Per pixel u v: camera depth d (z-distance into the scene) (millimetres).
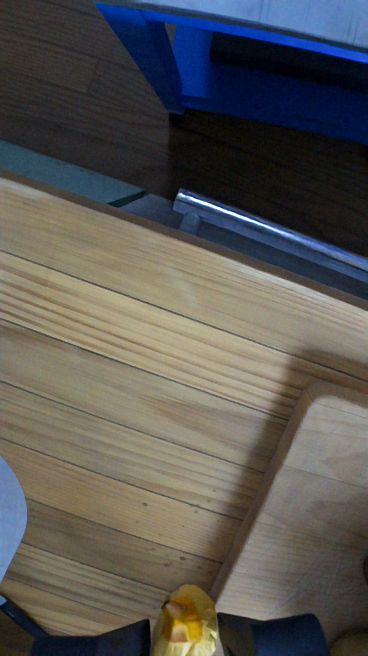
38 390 306
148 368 298
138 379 300
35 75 1089
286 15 328
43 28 1058
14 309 292
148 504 326
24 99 1105
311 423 278
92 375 301
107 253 279
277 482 291
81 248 279
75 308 290
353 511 294
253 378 296
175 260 278
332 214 1144
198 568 340
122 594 351
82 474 322
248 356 292
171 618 165
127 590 350
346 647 300
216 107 901
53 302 289
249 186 1137
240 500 321
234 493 320
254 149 1113
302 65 769
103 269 282
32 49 1072
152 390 302
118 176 1146
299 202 1141
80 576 348
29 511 334
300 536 301
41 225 277
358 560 305
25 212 275
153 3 330
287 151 1110
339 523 297
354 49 341
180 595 177
